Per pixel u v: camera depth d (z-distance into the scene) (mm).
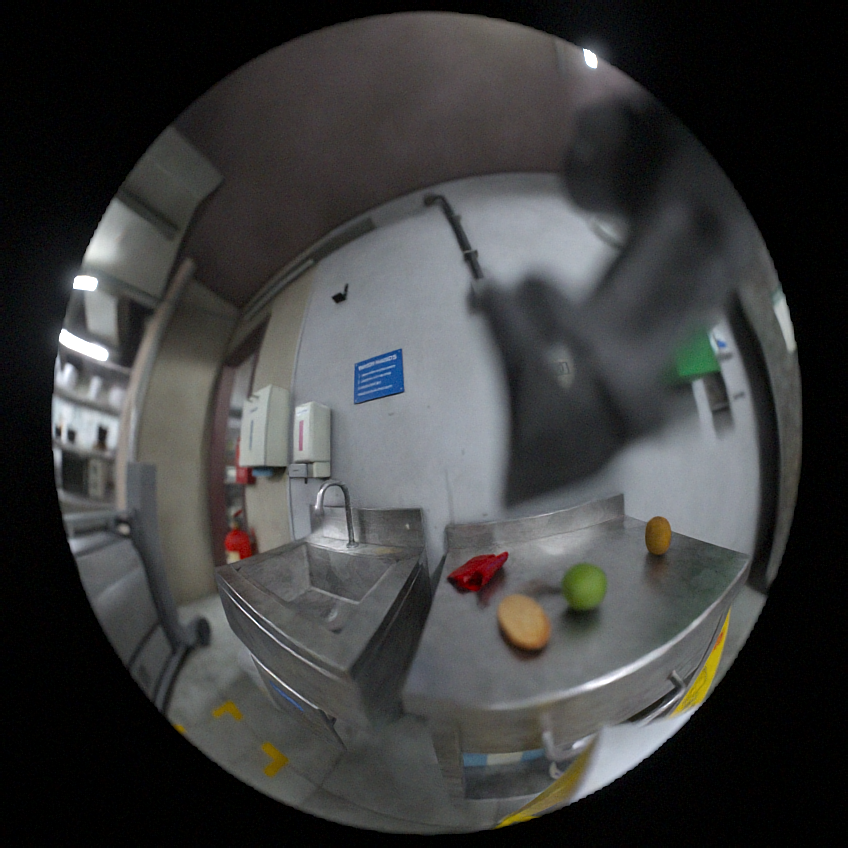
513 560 319
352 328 690
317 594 388
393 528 489
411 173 727
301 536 594
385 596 258
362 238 851
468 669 114
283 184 554
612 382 66
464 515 463
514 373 78
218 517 982
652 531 157
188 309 771
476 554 380
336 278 817
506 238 582
